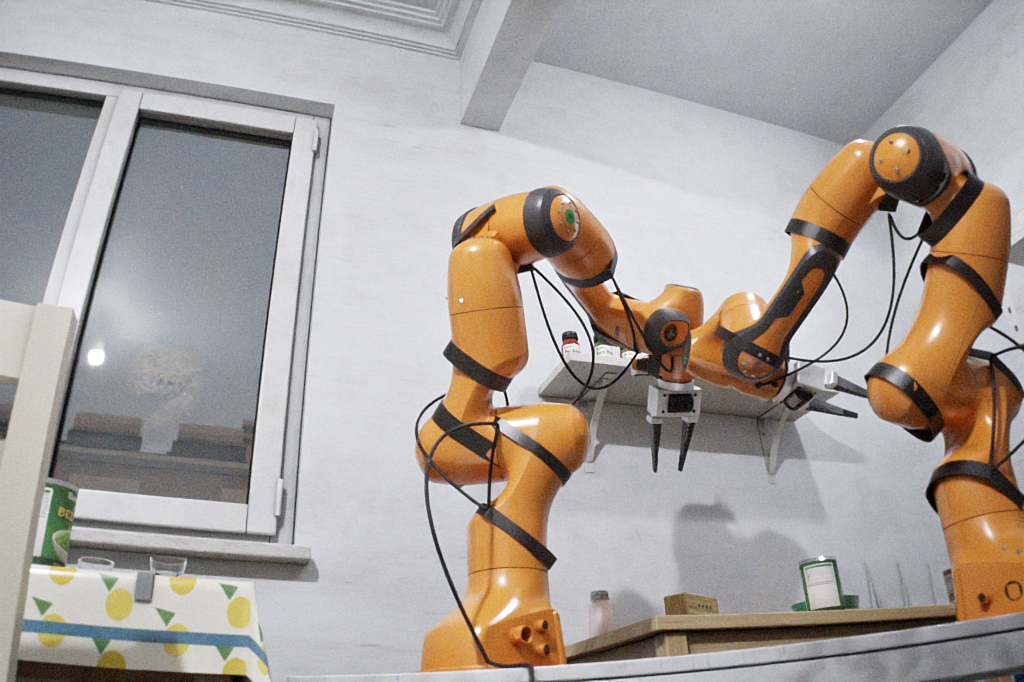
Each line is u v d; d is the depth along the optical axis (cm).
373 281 189.8
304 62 217.3
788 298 117.0
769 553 189.2
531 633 90.9
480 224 116.0
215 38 211.2
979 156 228.5
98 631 77.7
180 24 209.7
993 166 222.9
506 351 107.5
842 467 210.3
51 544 83.4
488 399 110.7
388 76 225.1
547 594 99.9
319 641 146.7
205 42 209.4
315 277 189.9
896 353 100.1
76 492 89.1
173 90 204.3
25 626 74.8
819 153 279.1
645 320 139.4
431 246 200.4
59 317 68.5
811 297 116.7
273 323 179.5
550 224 109.3
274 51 215.8
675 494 188.6
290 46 218.7
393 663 149.2
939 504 96.3
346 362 177.2
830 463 209.5
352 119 212.6
